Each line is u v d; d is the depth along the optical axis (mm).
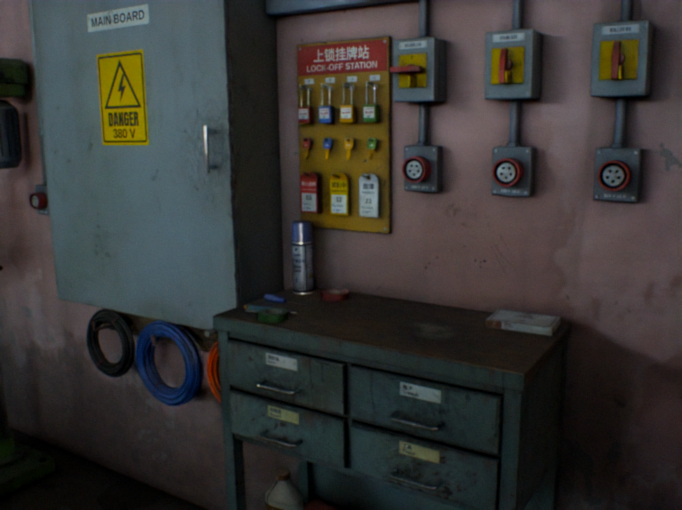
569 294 1472
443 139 1572
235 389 1611
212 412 2165
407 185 1606
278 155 1834
